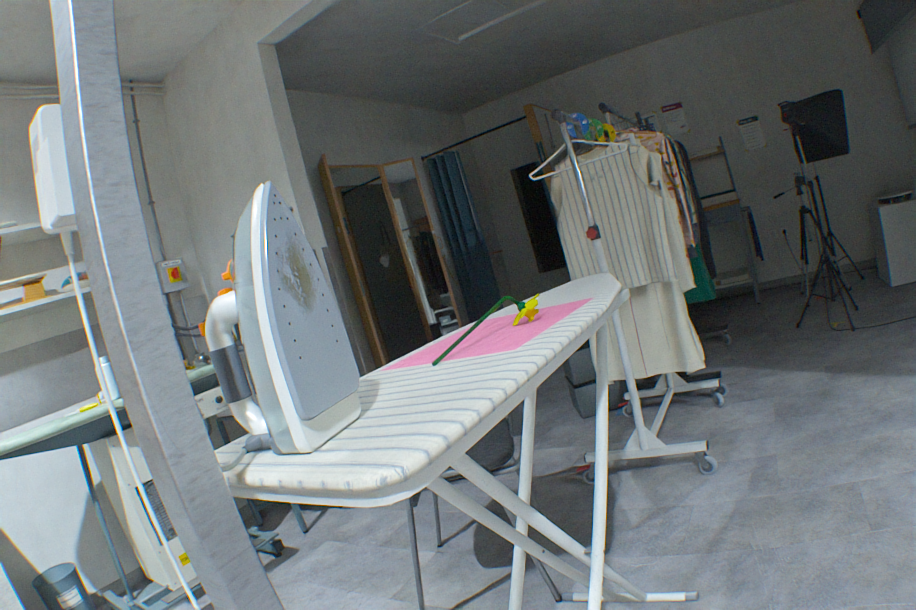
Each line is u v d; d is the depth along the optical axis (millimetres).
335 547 2184
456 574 1745
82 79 362
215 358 566
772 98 4127
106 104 384
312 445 504
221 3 2169
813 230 4240
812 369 2407
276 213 516
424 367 798
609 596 1300
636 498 1885
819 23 3652
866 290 3337
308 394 503
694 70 4441
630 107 4861
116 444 1763
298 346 506
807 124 2741
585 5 3430
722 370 2916
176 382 417
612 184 2045
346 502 441
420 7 2939
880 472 1338
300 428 494
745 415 2226
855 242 4031
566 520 1898
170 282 2582
